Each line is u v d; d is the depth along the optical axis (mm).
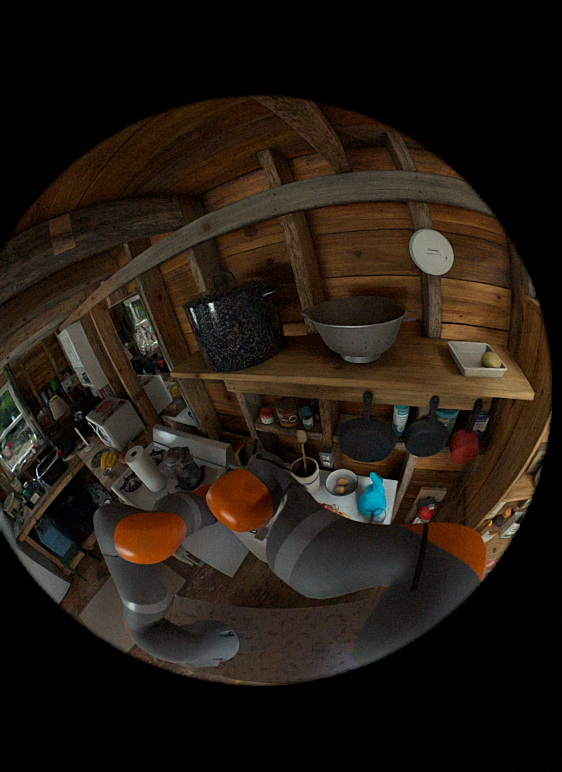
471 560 110
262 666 378
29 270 282
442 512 1022
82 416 2072
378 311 576
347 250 655
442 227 424
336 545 230
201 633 425
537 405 251
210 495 391
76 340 1593
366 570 194
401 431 835
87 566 1513
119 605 1150
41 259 303
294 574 231
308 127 154
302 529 270
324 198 437
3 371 1314
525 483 326
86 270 849
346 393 800
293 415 1065
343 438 876
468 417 726
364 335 443
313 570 220
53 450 1737
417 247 407
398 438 845
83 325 1632
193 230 654
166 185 499
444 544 154
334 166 327
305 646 444
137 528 359
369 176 340
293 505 323
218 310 573
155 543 359
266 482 422
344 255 671
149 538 356
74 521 1667
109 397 2012
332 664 325
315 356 624
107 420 1611
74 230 358
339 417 1061
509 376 307
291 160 508
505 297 397
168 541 388
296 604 1144
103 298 1136
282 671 341
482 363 354
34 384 1828
